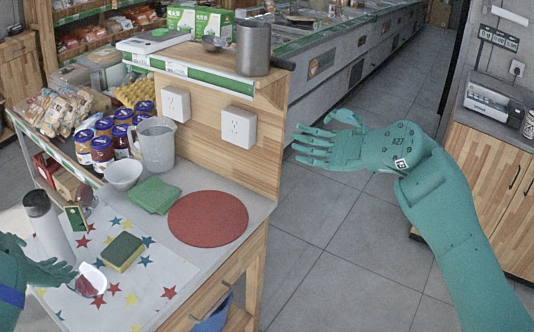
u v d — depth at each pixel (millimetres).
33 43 2320
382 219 2049
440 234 411
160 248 786
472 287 347
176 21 2069
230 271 859
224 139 888
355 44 3044
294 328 1441
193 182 995
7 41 2103
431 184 446
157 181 948
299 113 2464
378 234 1944
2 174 2147
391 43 4451
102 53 1905
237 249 848
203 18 1948
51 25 2309
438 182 439
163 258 762
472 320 328
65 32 2887
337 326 1451
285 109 796
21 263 304
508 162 1327
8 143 2476
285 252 1817
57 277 492
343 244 1876
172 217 867
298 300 1570
